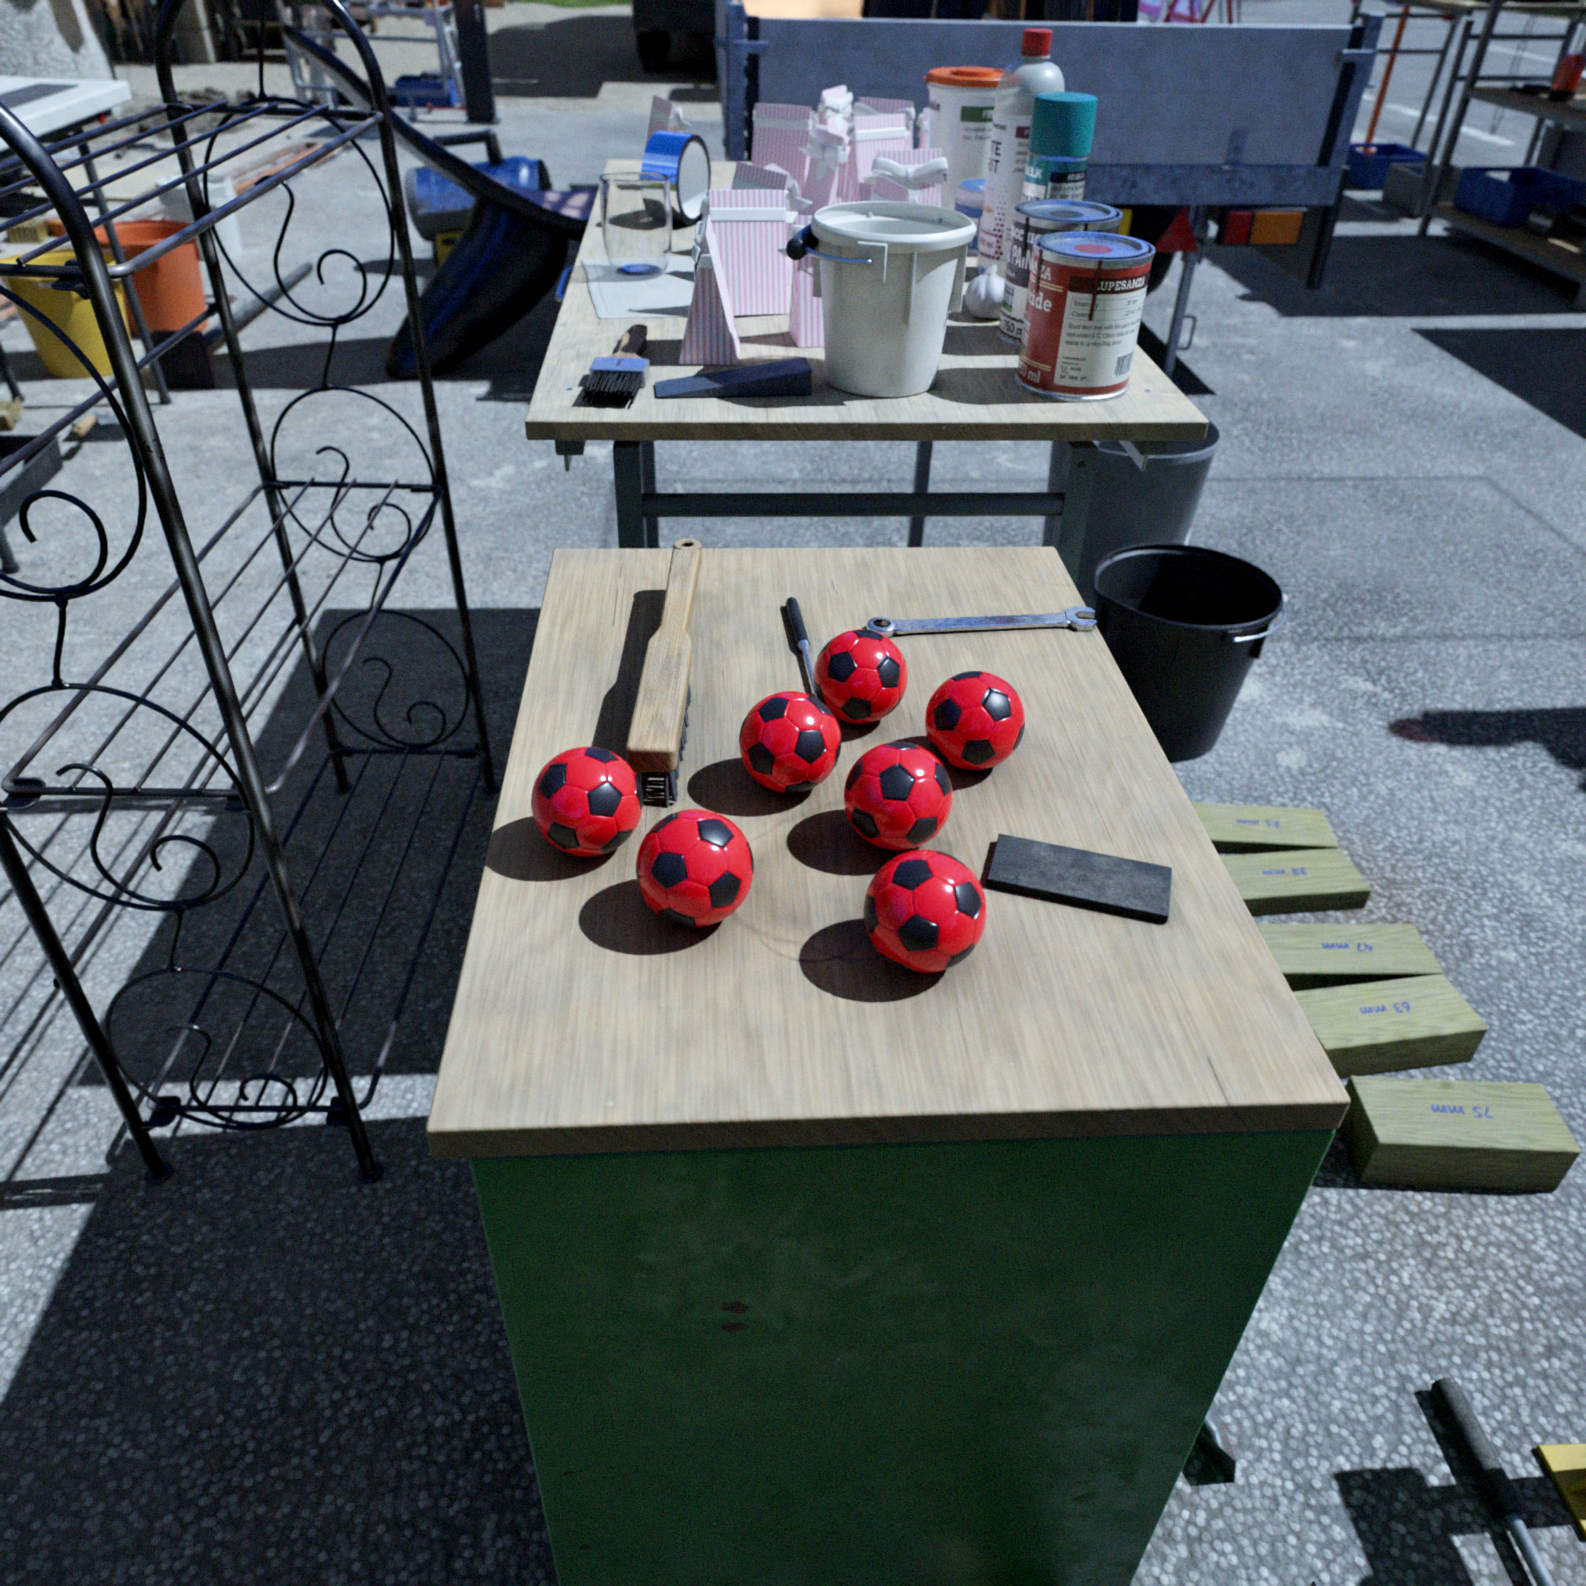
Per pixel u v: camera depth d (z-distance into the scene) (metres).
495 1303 1.248
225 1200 1.338
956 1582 0.880
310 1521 1.083
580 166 6.116
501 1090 0.565
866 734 0.810
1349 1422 1.174
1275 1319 1.256
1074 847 0.719
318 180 5.664
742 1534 0.813
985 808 0.747
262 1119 1.425
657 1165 0.572
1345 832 1.911
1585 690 2.271
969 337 1.260
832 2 5.414
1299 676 2.290
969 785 0.766
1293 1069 0.587
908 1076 0.577
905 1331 0.673
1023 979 0.631
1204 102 3.078
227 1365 1.193
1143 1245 0.635
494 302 3.479
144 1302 1.243
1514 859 1.867
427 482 2.924
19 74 6.112
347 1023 1.546
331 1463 1.122
